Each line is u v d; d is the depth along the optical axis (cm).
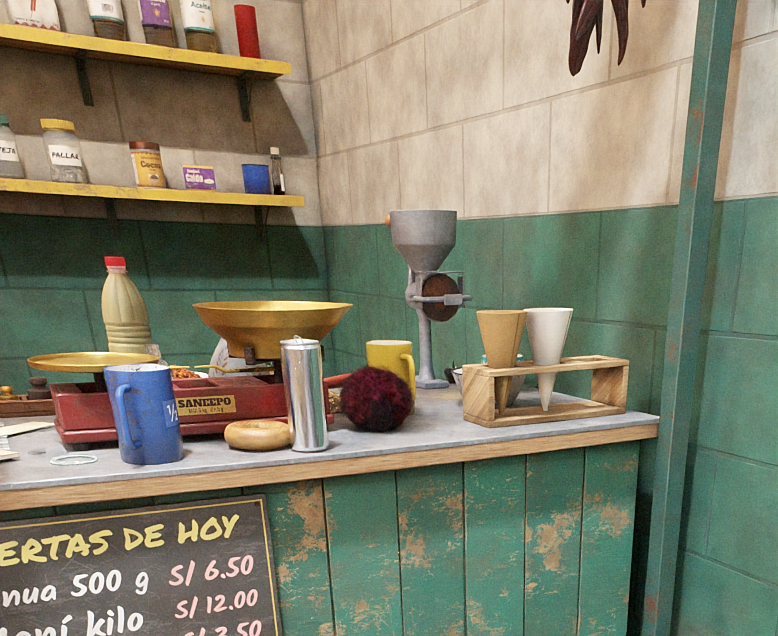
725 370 153.9
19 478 116.8
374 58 251.3
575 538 164.5
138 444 122.4
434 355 254.3
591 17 120.9
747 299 146.8
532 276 201.6
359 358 307.4
